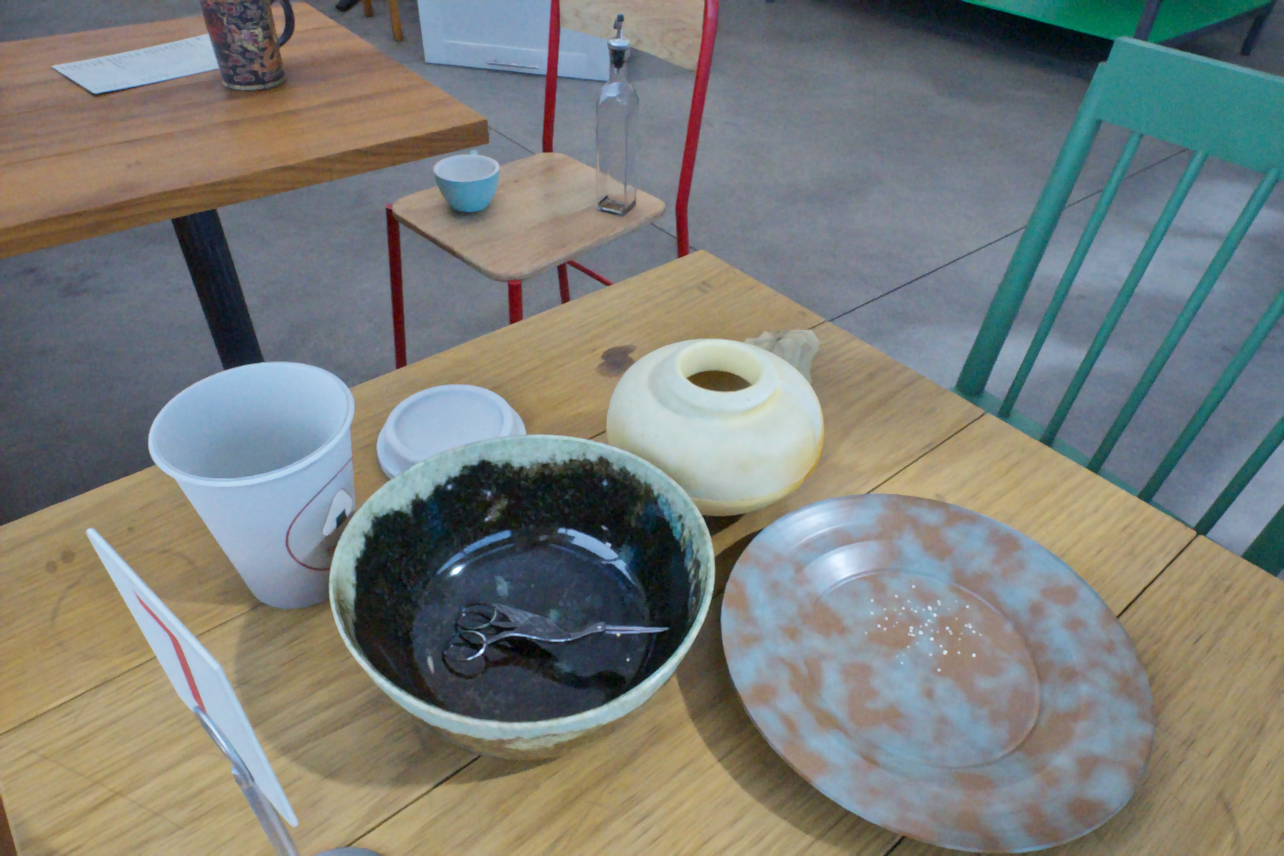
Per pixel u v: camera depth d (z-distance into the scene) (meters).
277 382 0.451
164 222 2.343
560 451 0.463
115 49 1.162
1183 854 0.376
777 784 0.395
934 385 0.633
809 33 3.892
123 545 0.493
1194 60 0.804
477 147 2.796
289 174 0.905
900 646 0.447
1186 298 2.191
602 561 0.473
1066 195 0.943
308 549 0.432
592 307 0.701
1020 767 0.390
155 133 0.948
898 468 0.563
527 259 1.331
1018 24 4.107
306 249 2.253
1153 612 0.477
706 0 1.293
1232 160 0.812
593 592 0.463
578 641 0.421
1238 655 0.457
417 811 0.380
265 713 0.415
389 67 1.138
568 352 0.652
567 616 0.453
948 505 0.503
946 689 0.428
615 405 0.499
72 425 1.692
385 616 0.420
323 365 1.867
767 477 0.465
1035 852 0.374
